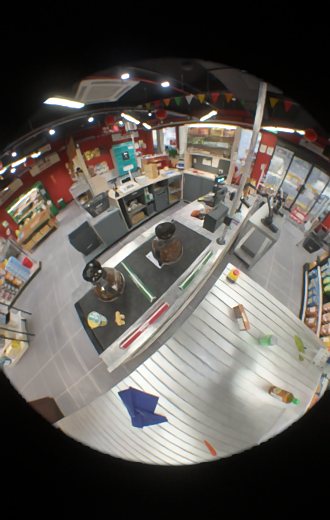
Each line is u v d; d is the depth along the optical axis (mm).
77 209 3512
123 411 261
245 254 1698
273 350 398
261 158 2507
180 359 455
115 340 535
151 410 281
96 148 3535
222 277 704
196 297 1509
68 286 1634
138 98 1211
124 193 1651
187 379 389
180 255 778
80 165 2180
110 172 4826
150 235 982
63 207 3980
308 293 1129
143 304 665
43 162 2025
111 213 1655
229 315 566
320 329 578
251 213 2682
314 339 329
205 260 795
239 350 454
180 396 340
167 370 422
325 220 1778
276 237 1061
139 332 549
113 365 430
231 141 1282
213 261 788
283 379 267
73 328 1222
